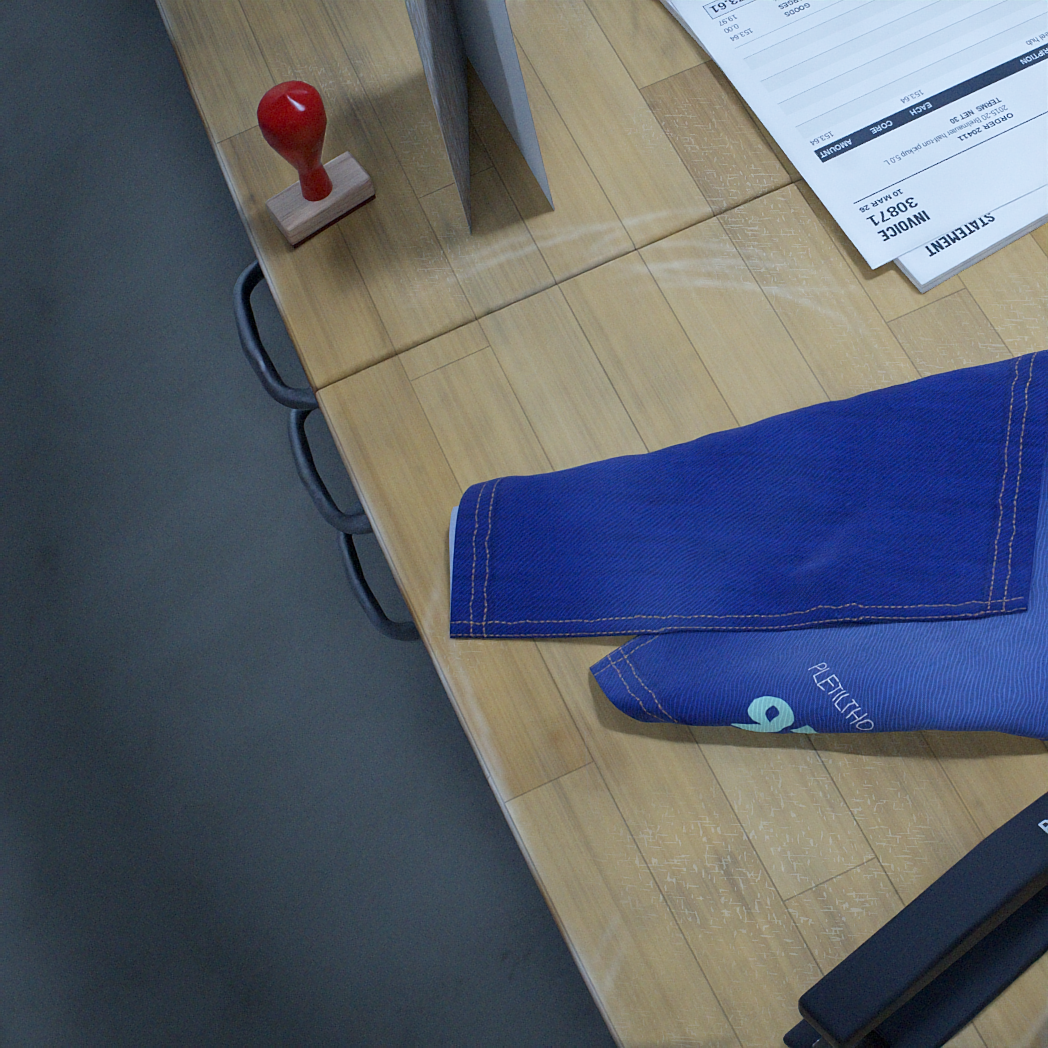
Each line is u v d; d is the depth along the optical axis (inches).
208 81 45.69
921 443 39.16
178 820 77.42
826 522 38.60
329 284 42.45
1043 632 37.10
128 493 85.46
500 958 74.31
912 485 38.87
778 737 36.79
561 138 44.28
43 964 74.20
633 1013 34.13
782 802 36.13
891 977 31.98
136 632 81.88
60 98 97.85
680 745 36.76
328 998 73.52
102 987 73.72
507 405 40.70
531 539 38.35
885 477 38.92
